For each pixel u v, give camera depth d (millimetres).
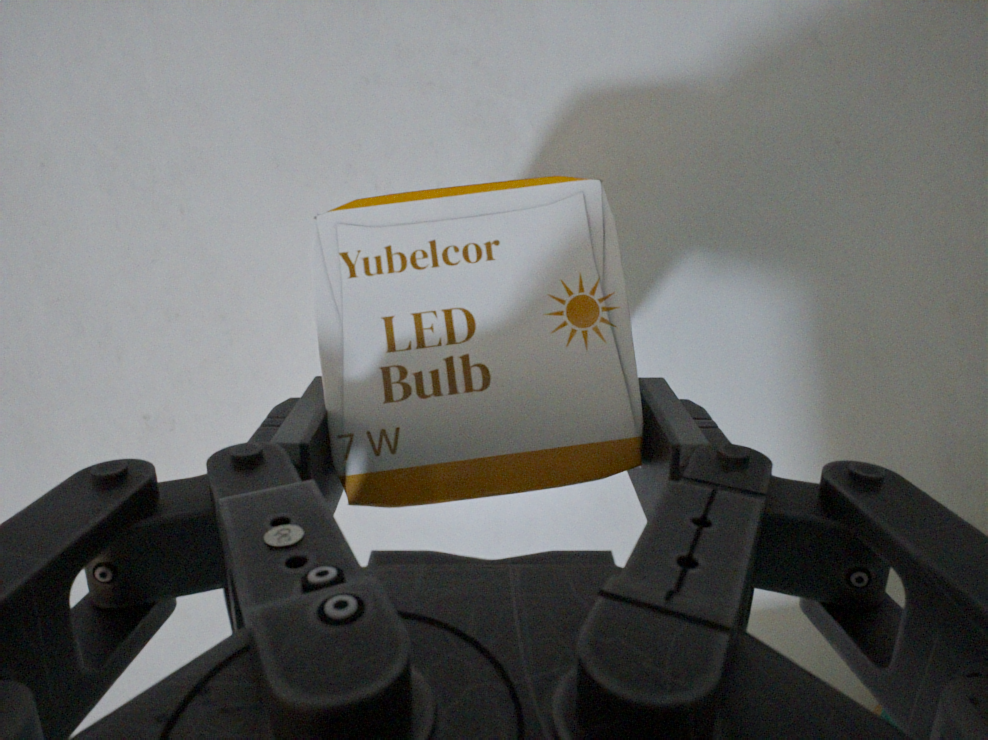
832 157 330
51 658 85
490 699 66
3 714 72
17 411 412
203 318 387
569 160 348
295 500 88
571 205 135
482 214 135
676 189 342
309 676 57
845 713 65
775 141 333
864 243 333
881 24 320
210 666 69
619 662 59
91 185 386
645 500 138
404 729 60
